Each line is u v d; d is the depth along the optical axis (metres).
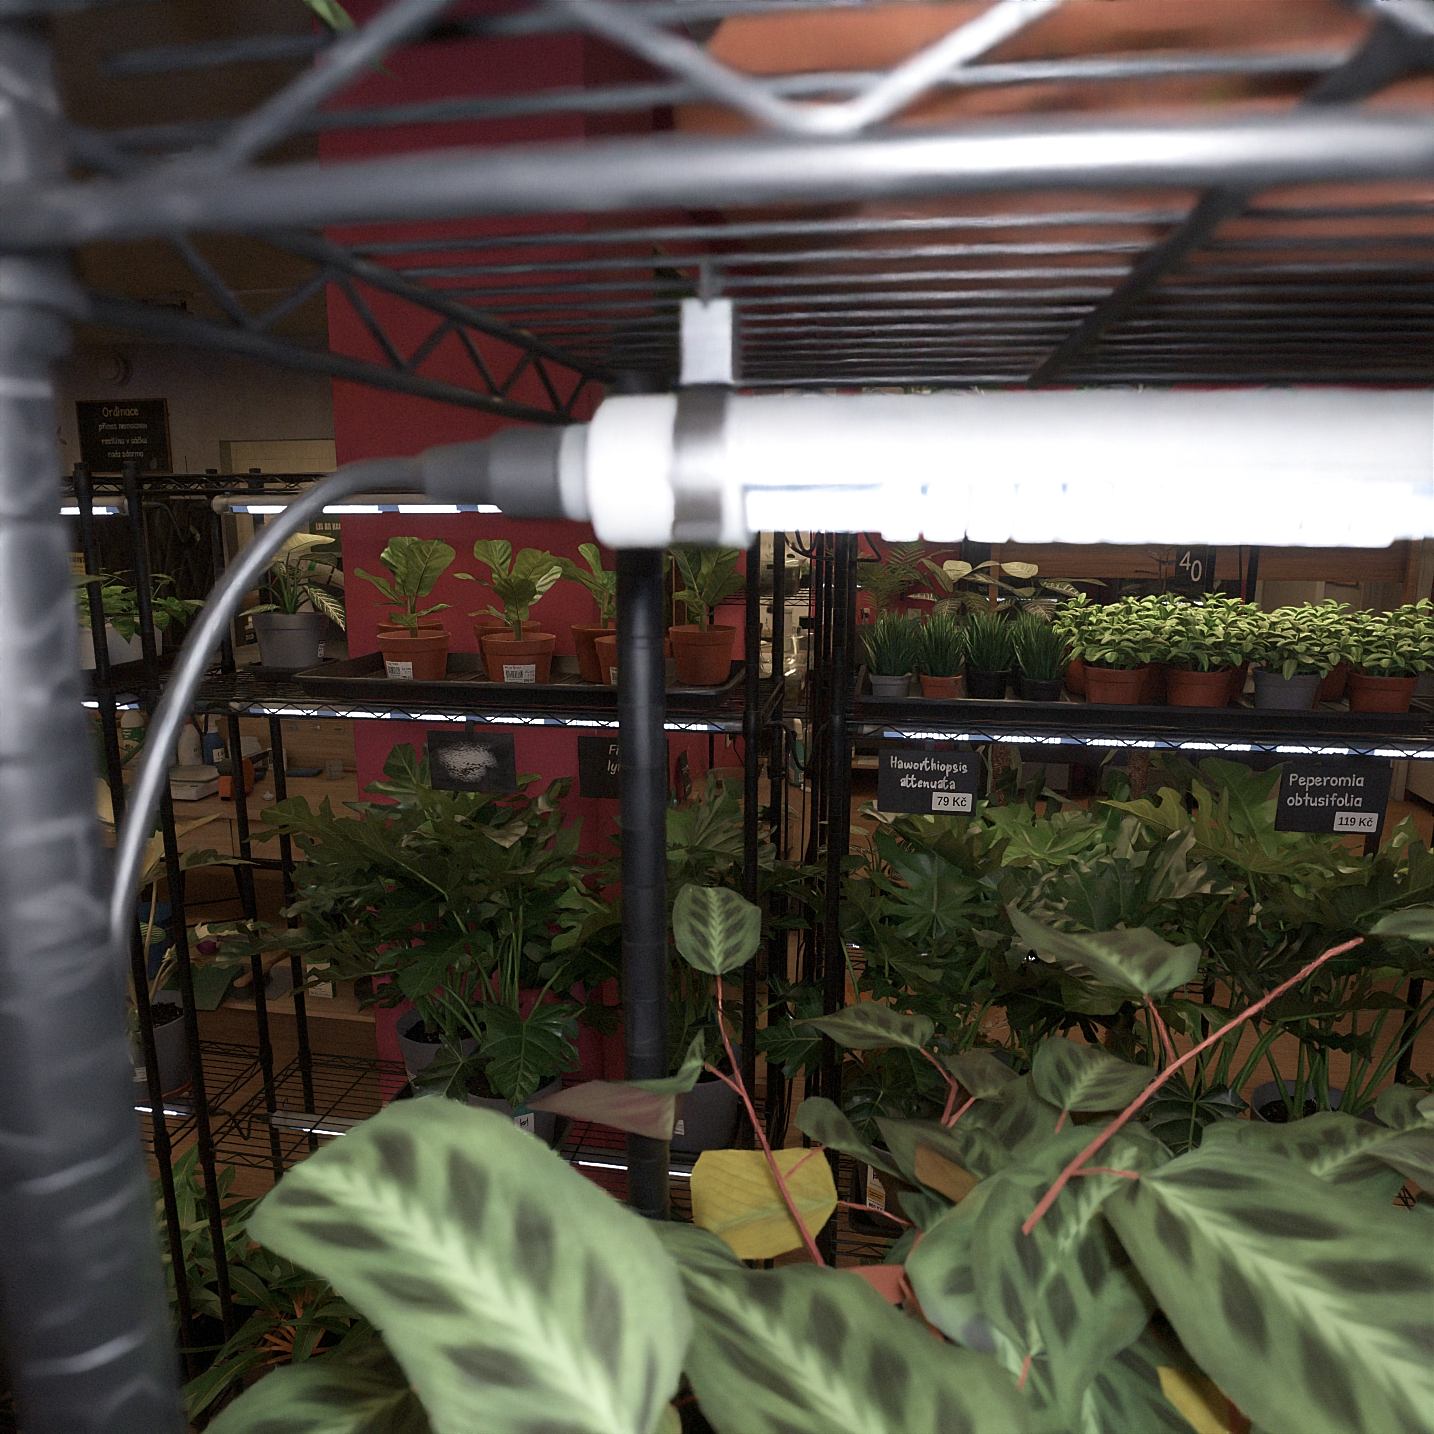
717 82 0.082
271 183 0.089
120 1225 0.126
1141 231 0.189
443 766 1.491
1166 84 0.129
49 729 0.113
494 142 1.746
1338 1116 0.455
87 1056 0.120
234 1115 1.800
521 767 1.962
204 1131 1.699
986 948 1.392
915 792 1.381
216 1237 1.739
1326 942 1.344
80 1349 0.124
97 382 7.203
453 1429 0.160
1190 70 0.113
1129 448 0.183
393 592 1.522
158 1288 0.133
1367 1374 0.257
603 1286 0.189
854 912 1.636
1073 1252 0.361
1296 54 0.111
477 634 1.663
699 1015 1.683
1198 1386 0.329
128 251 4.554
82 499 1.508
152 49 0.111
